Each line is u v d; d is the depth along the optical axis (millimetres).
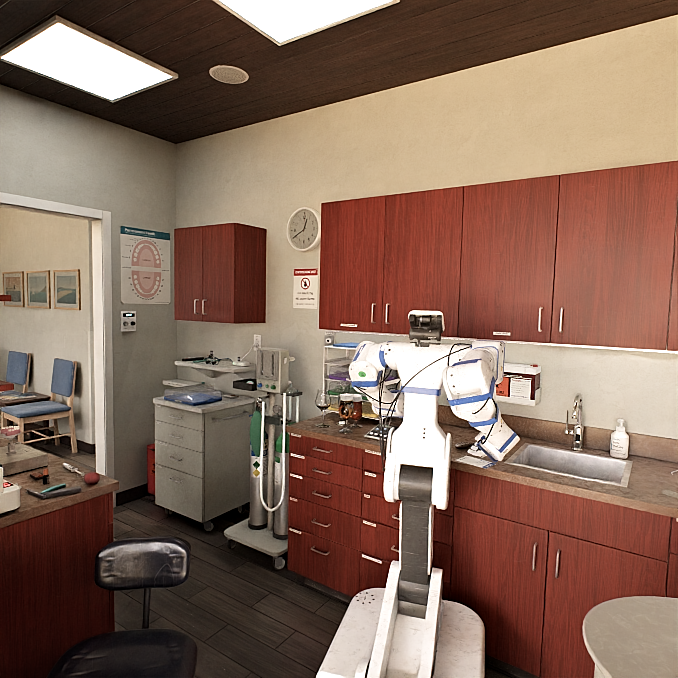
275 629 2280
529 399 2297
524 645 1917
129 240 3537
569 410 2306
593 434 2240
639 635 1052
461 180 2543
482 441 1537
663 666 962
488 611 1993
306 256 3145
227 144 3496
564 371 2310
